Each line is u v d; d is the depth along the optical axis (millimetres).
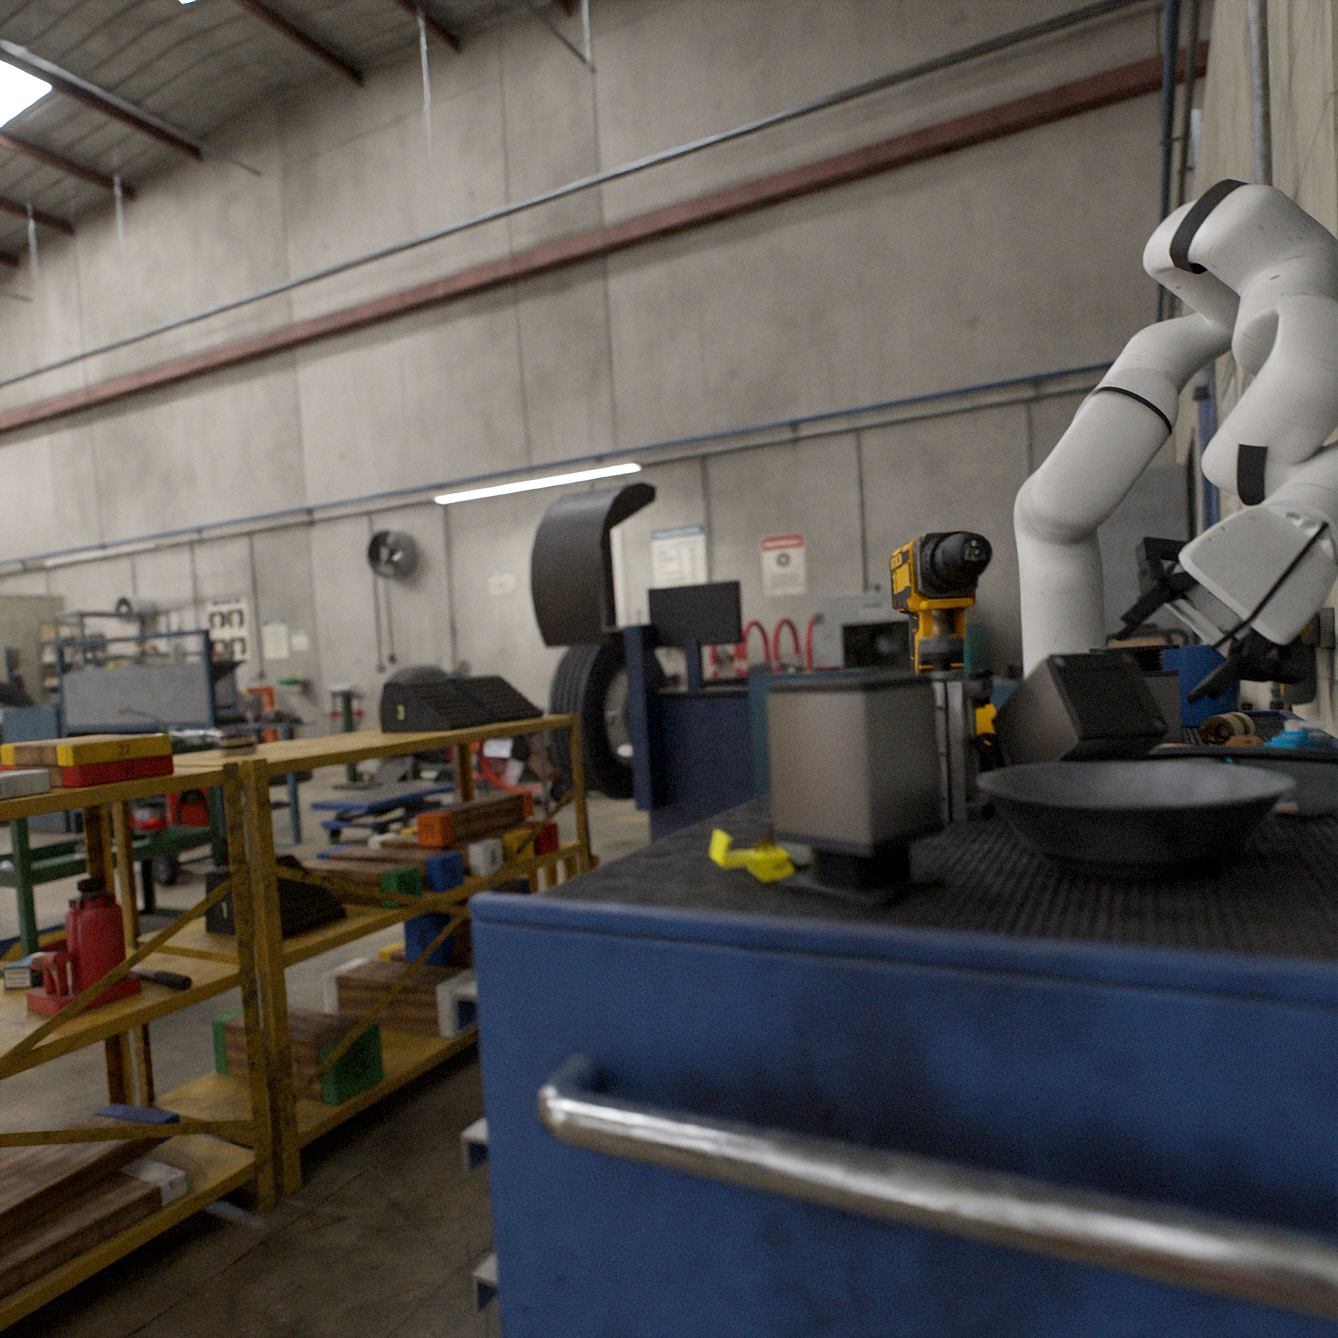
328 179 11065
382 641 11165
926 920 389
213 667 6165
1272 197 853
